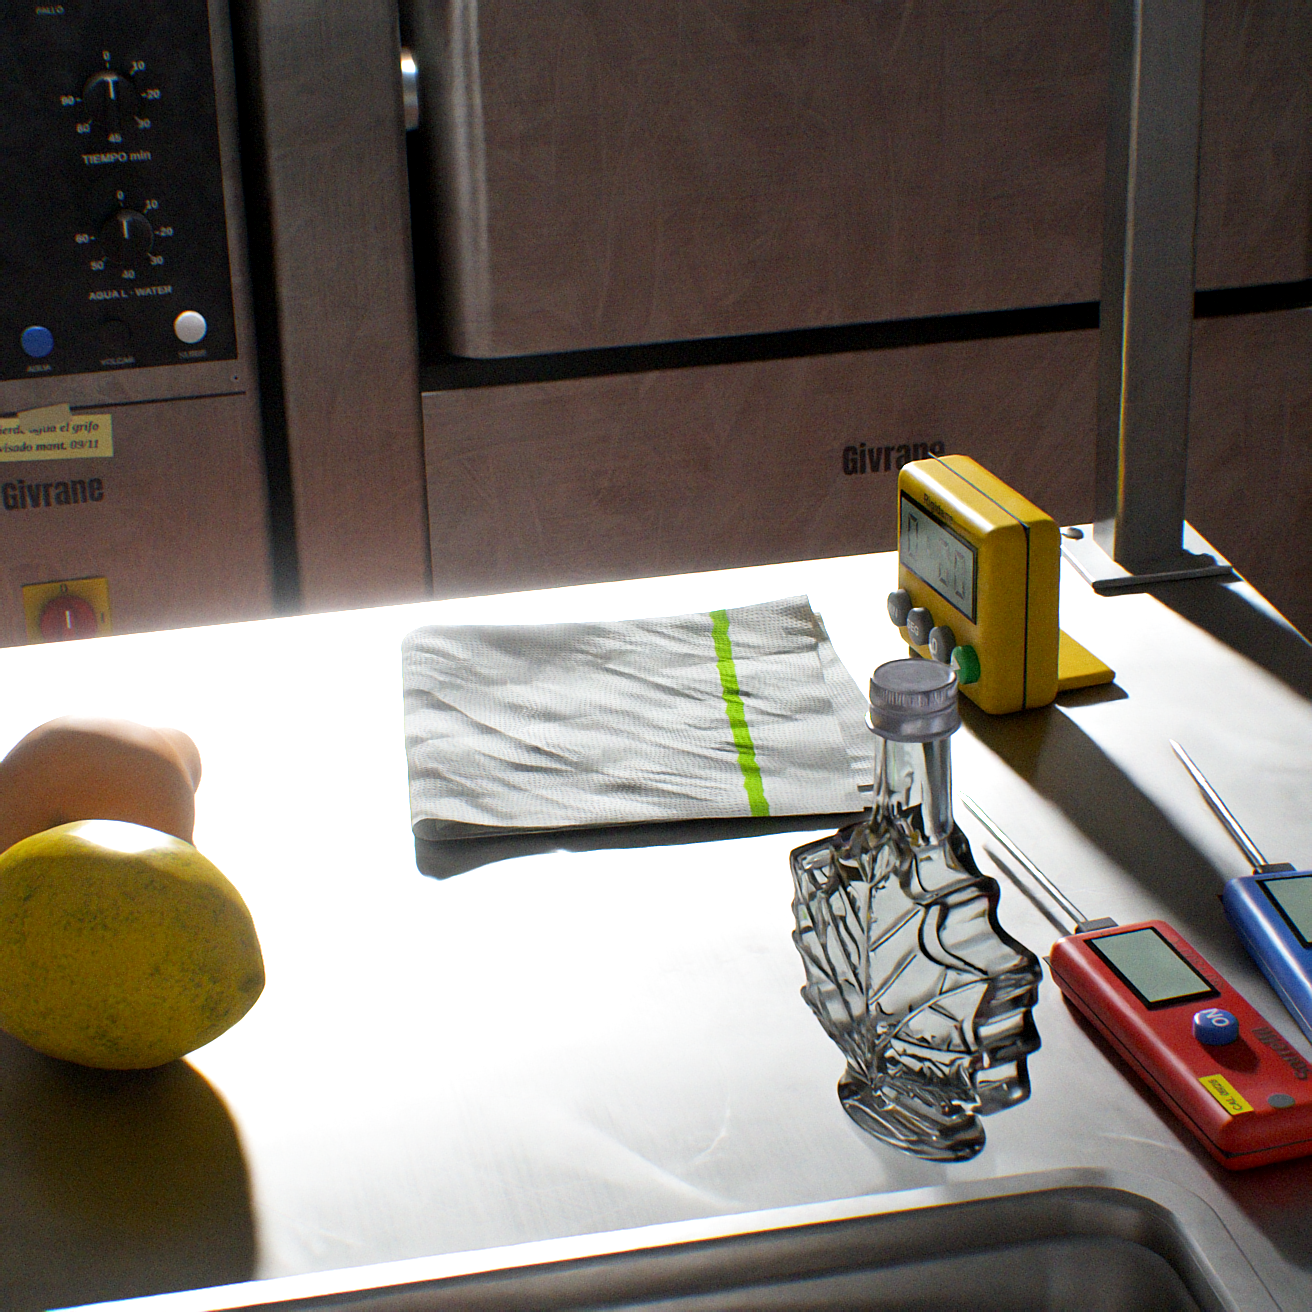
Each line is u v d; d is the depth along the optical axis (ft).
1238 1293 2.490
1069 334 8.634
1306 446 8.934
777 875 3.432
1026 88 8.183
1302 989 3.084
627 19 7.879
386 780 3.673
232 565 8.298
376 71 7.793
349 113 7.820
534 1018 3.166
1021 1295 2.634
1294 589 9.112
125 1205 2.878
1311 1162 2.892
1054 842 3.486
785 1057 3.085
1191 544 4.242
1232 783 3.609
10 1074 3.093
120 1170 2.931
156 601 8.292
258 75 7.759
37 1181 2.918
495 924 3.347
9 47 7.630
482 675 3.897
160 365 8.029
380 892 3.420
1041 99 8.204
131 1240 2.826
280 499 8.600
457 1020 3.166
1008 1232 2.629
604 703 3.816
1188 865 3.429
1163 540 4.189
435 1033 3.144
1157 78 3.926
